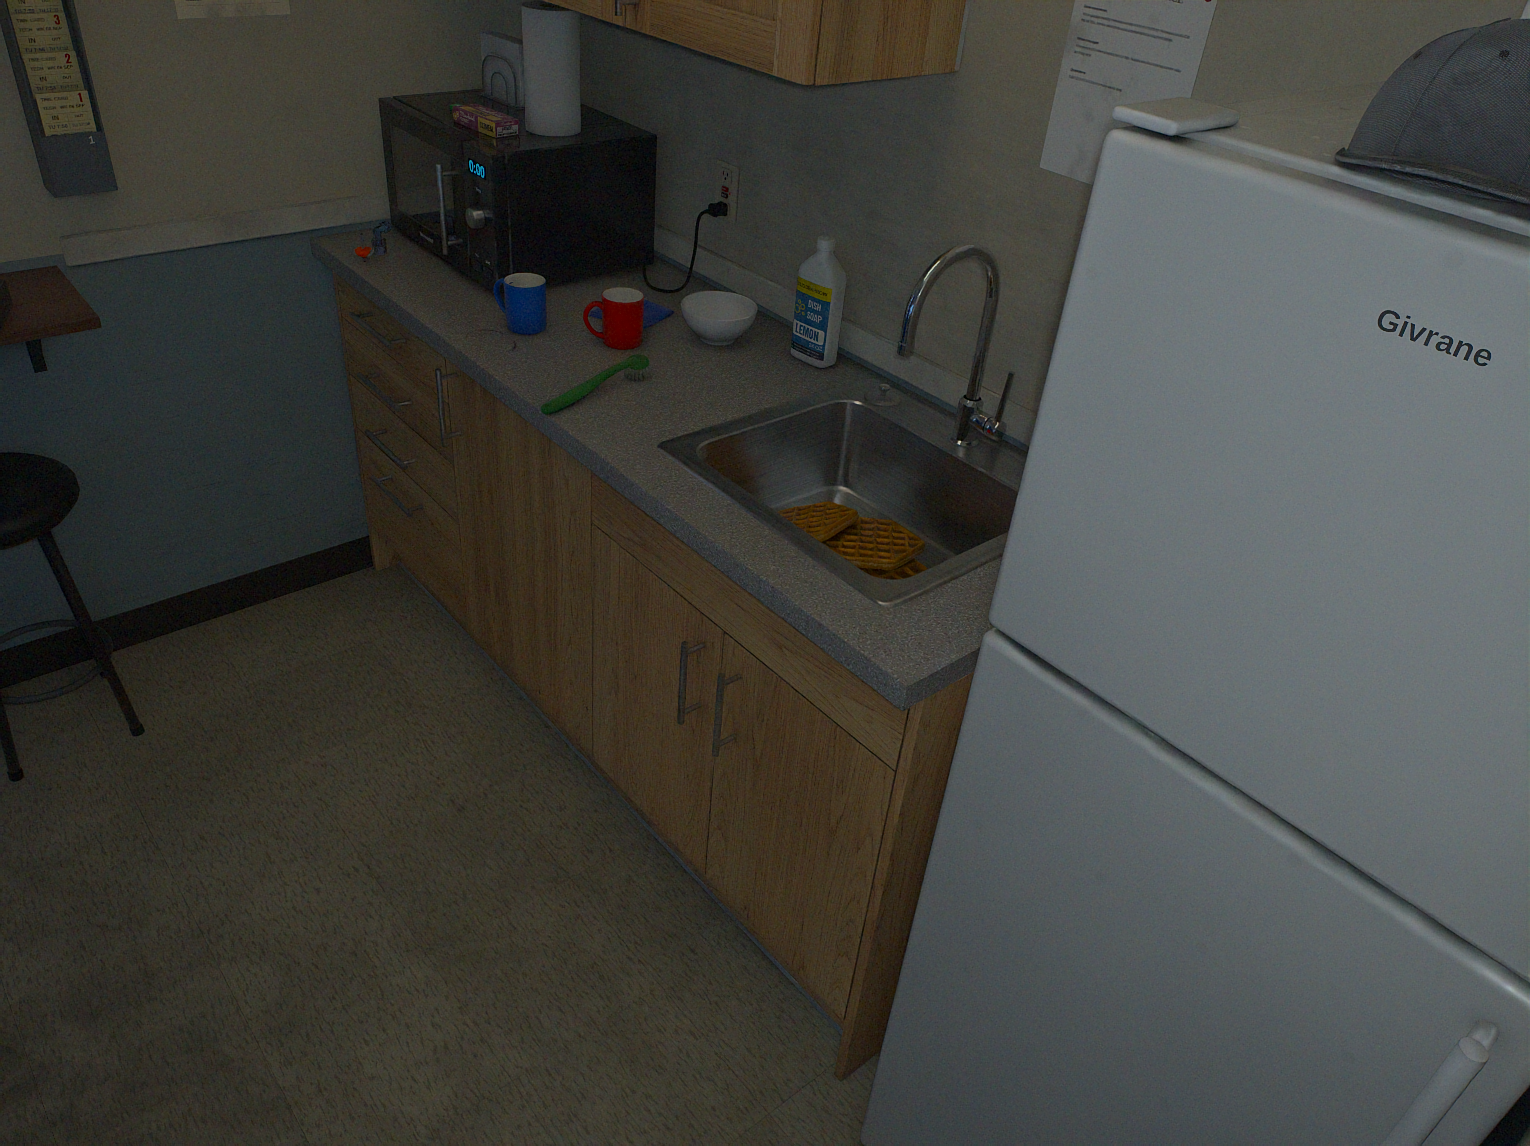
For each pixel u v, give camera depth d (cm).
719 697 172.8
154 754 240.1
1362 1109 101.8
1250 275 85.5
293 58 229.2
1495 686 81.1
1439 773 86.4
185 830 224.1
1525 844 83.0
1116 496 101.4
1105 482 101.8
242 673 263.4
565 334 215.8
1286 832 99.5
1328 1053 102.7
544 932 211.3
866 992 178.4
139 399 242.0
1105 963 121.8
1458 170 75.4
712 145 228.9
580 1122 181.8
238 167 232.5
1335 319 81.6
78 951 199.8
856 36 160.1
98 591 256.6
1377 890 94.6
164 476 253.7
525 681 243.4
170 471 254.1
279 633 276.4
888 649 143.2
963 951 140.9
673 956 209.2
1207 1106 116.7
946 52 173.2
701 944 211.9
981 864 132.8
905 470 197.2
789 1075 191.5
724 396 199.2
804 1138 182.6
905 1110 164.2
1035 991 132.5
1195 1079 116.9
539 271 229.2
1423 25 126.9
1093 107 161.4
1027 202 175.3
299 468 274.6
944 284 193.5
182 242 231.3
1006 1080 142.6
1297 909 100.4
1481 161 76.8
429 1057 188.9
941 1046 151.6
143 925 205.3
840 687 154.9
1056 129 167.1
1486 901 86.7
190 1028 189.6
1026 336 183.7
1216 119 90.7
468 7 247.2
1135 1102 125.1
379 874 219.1
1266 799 99.3
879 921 167.7
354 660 270.4
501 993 199.9
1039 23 163.9
